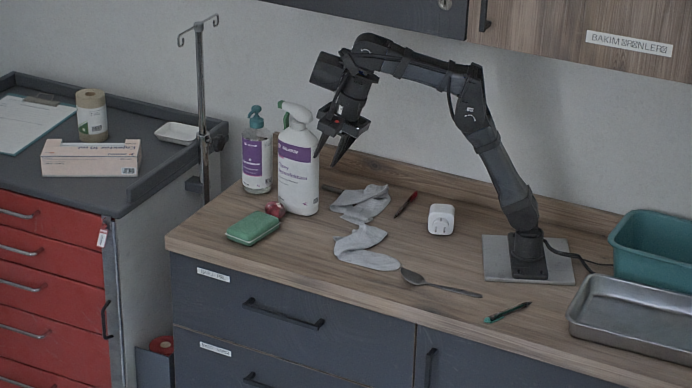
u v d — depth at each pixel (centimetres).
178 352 305.9
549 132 291.3
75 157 302.3
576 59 245.7
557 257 283.6
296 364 289.9
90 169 303.9
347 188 312.5
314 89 316.2
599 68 279.3
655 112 277.7
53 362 321.5
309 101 318.4
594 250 288.6
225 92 329.4
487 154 270.0
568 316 256.3
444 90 265.0
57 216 299.2
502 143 298.1
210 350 300.6
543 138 292.6
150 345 317.1
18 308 319.9
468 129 266.1
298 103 320.2
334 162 274.3
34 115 334.0
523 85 289.4
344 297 273.5
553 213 297.5
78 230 298.2
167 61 334.0
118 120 333.4
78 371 318.8
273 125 326.7
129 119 334.1
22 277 313.4
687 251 282.6
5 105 339.0
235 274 287.0
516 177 273.0
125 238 299.0
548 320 262.9
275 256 283.0
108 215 291.6
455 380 270.5
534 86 288.2
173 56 332.3
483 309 265.9
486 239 290.0
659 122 278.2
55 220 300.1
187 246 288.5
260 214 293.7
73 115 335.5
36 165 309.5
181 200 318.1
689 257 282.7
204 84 304.5
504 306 267.1
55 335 317.0
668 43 236.2
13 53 357.8
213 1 319.2
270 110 325.2
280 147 294.8
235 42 321.4
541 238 278.7
